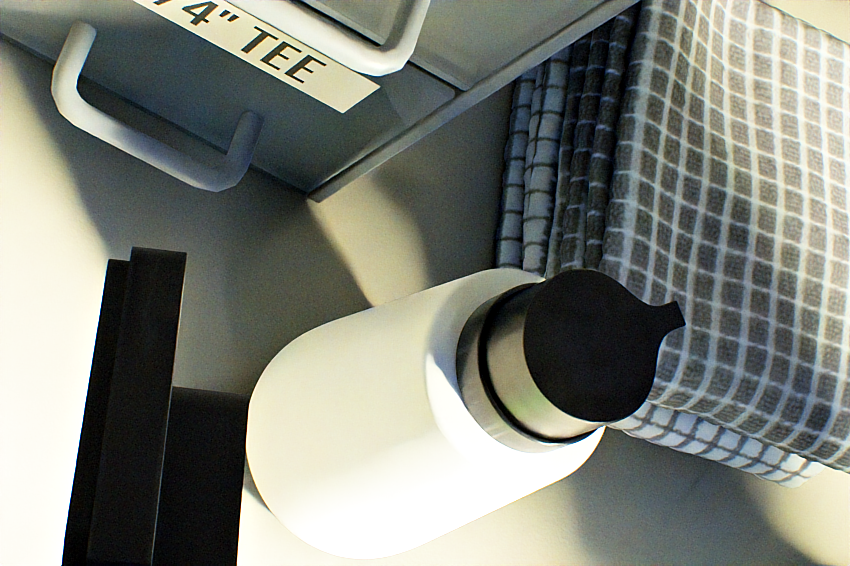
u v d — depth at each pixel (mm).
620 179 707
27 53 696
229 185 674
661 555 764
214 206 714
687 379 709
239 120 683
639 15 733
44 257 679
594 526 753
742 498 788
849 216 764
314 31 566
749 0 777
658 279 706
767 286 732
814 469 777
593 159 722
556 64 764
